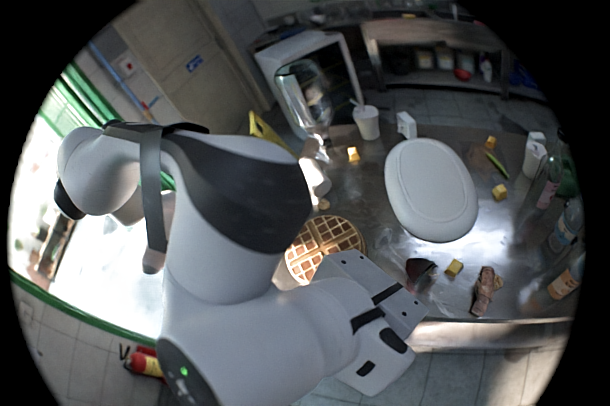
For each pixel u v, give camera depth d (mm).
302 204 174
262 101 2499
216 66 1888
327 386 1170
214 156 152
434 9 1411
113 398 1079
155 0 1037
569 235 309
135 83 1146
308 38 1366
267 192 154
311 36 1378
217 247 165
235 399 122
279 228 166
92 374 983
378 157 709
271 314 169
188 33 1480
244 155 153
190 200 158
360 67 2033
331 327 192
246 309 170
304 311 187
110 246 2589
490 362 902
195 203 155
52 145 3025
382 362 203
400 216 583
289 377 146
